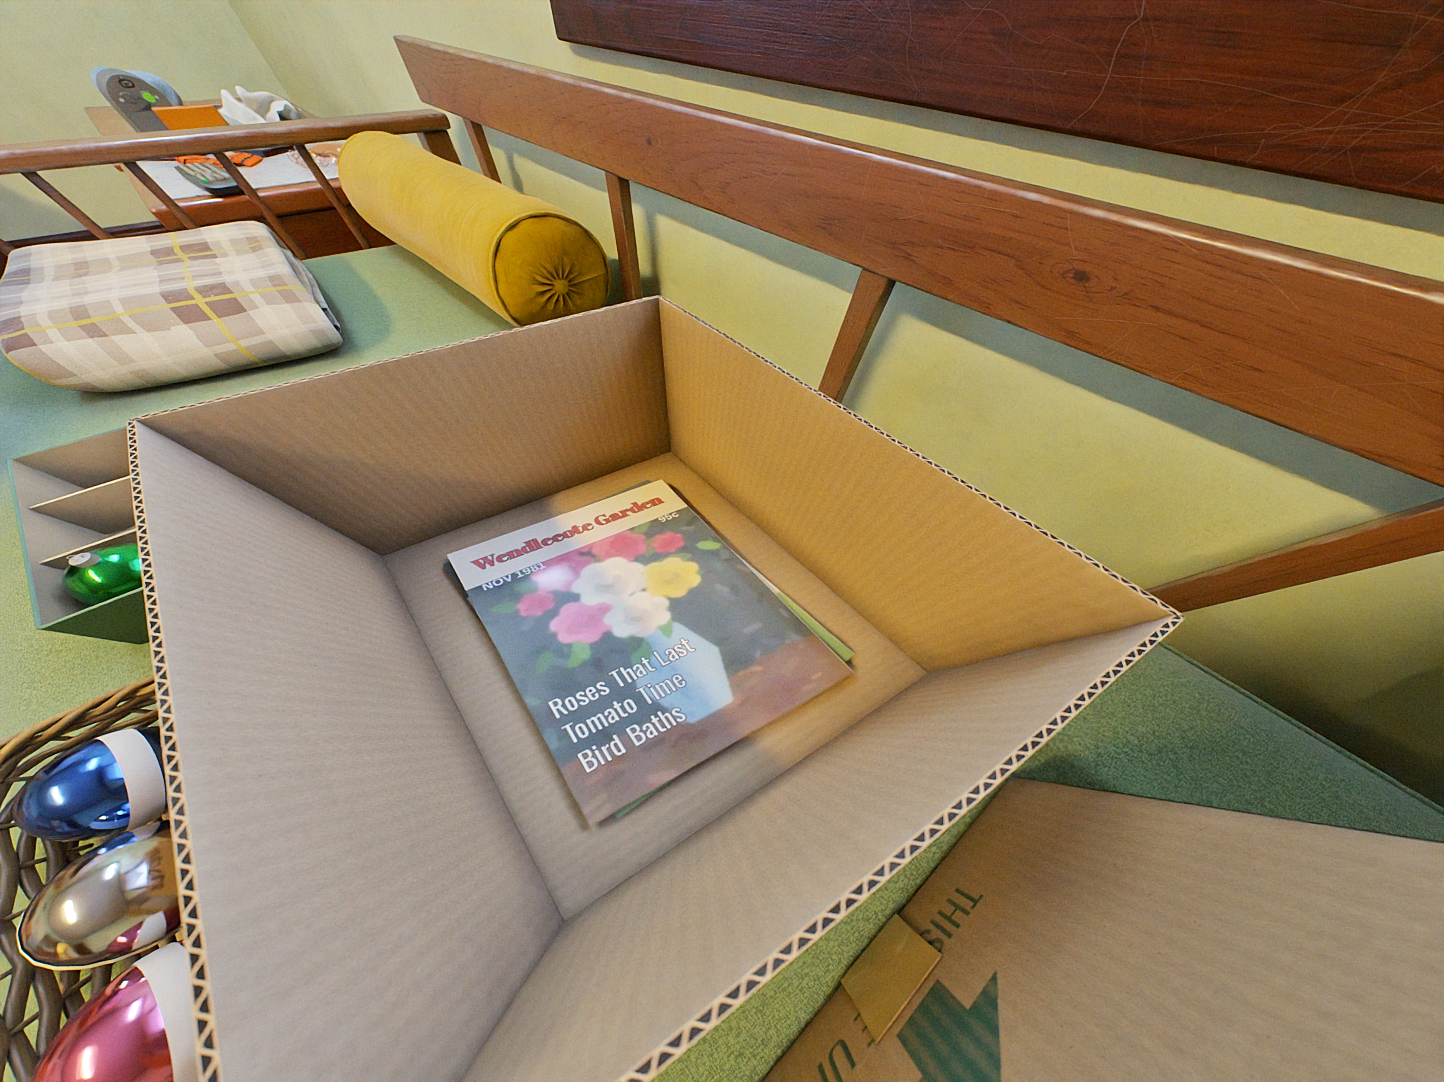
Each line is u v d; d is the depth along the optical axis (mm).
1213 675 361
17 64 1163
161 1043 172
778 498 346
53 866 240
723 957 114
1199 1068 117
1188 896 156
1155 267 238
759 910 127
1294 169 211
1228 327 234
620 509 408
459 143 819
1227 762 307
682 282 618
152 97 920
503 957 182
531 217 495
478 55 537
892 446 218
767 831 190
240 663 168
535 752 291
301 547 270
